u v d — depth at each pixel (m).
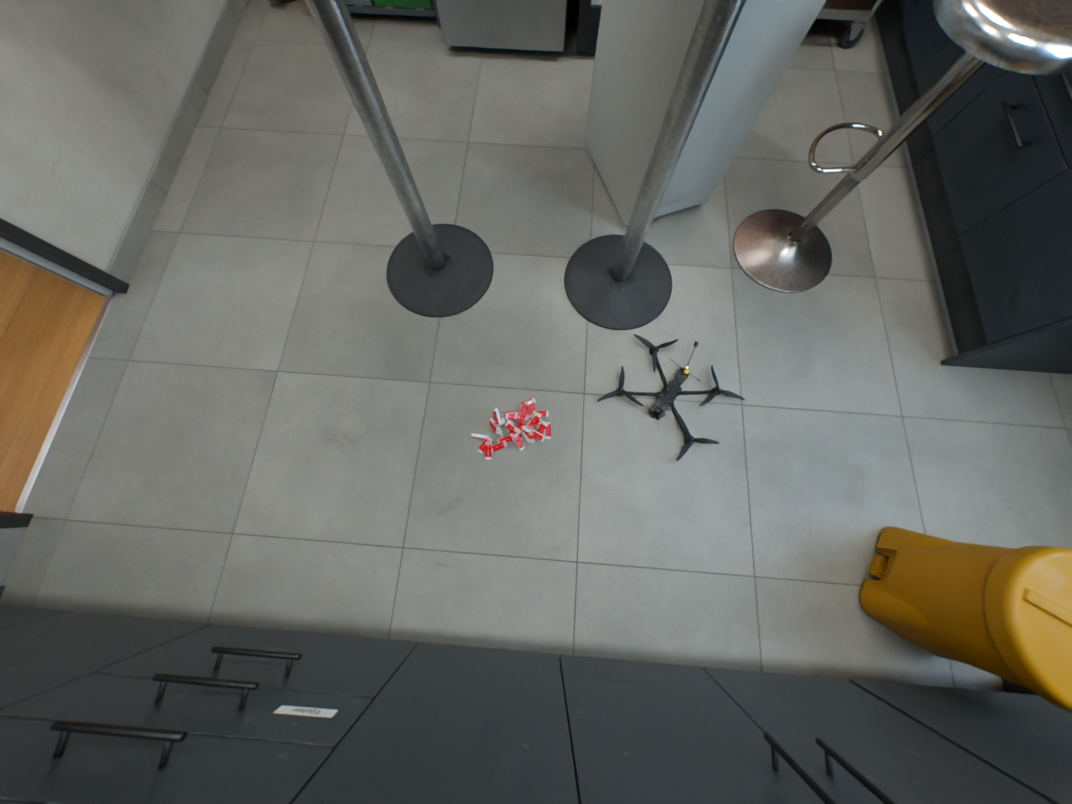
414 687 0.769
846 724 0.758
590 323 1.416
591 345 1.391
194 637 0.917
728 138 1.217
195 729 0.596
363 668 0.830
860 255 1.495
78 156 1.287
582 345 1.391
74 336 1.404
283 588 1.170
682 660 1.116
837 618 1.145
